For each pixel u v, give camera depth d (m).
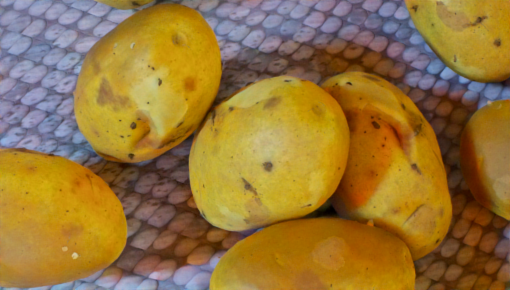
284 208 0.368
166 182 0.439
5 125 0.447
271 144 0.353
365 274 0.354
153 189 0.438
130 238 0.431
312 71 0.457
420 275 0.426
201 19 0.370
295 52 0.460
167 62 0.358
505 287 0.425
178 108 0.373
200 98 0.374
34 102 0.450
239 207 0.378
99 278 0.425
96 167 0.441
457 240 0.431
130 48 0.363
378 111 0.385
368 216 0.390
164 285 0.424
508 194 0.397
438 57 0.445
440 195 0.383
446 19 0.419
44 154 0.390
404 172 0.378
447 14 0.418
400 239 0.390
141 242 0.430
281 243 0.362
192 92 0.369
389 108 0.384
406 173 0.378
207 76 0.369
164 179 0.439
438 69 0.459
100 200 0.379
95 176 0.385
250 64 0.457
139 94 0.366
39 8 0.466
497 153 0.399
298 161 0.351
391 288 0.360
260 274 0.354
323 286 0.349
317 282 0.349
